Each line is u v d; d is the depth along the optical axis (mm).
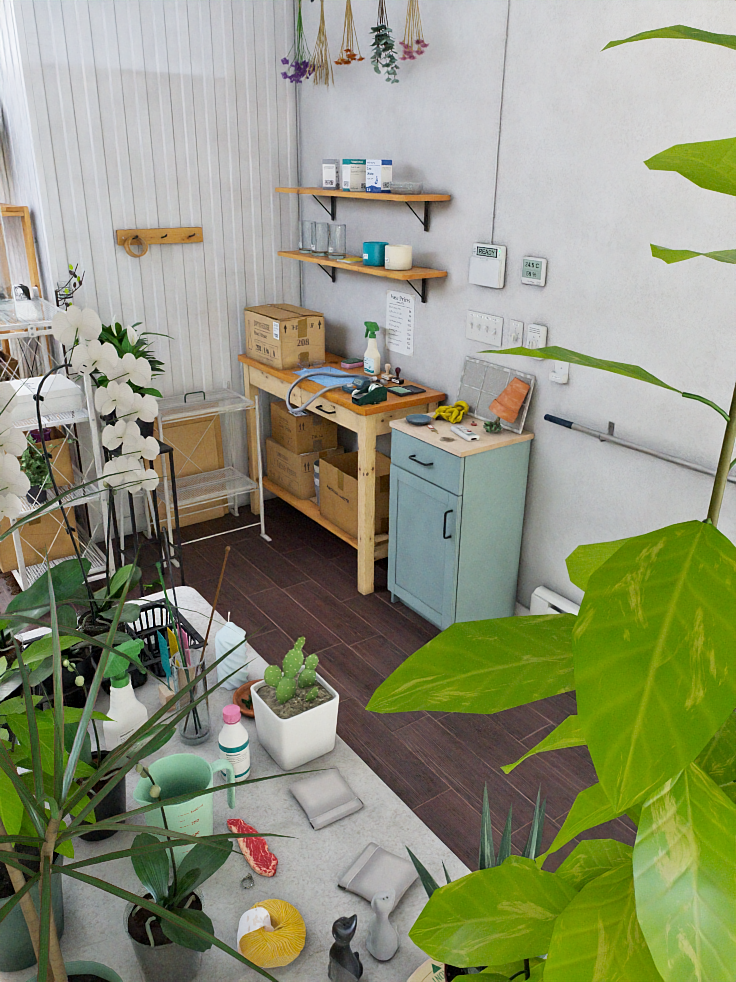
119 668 1459
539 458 3058
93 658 1747
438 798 2420
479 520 3028
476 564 3102
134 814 711
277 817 1394
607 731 272
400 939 1178
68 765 721
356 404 3236
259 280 4075
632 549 313
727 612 285
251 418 4132
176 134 3601
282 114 3869
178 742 1570
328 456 3755
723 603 288
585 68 2517
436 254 3294
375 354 3654
